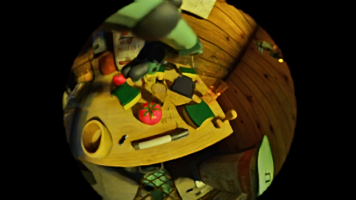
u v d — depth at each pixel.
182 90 0.259
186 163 0.864
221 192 0.506
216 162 0.528
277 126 0.235
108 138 0.107
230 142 0.731
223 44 0.354
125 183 0.462
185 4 0.097
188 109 0.206
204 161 0.732
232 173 0.313
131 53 0.206
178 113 0.223
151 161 0.132
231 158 0.429
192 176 0.764
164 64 0.381
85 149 0.054
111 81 0.217
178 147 0.167
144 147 0.134
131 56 0.216
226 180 0.330
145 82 0.242
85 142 0.065
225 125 0.251
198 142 0.188
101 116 0.139
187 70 0.354
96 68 0.222
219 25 0.220
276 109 0.251
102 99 0.165
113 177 0.434
